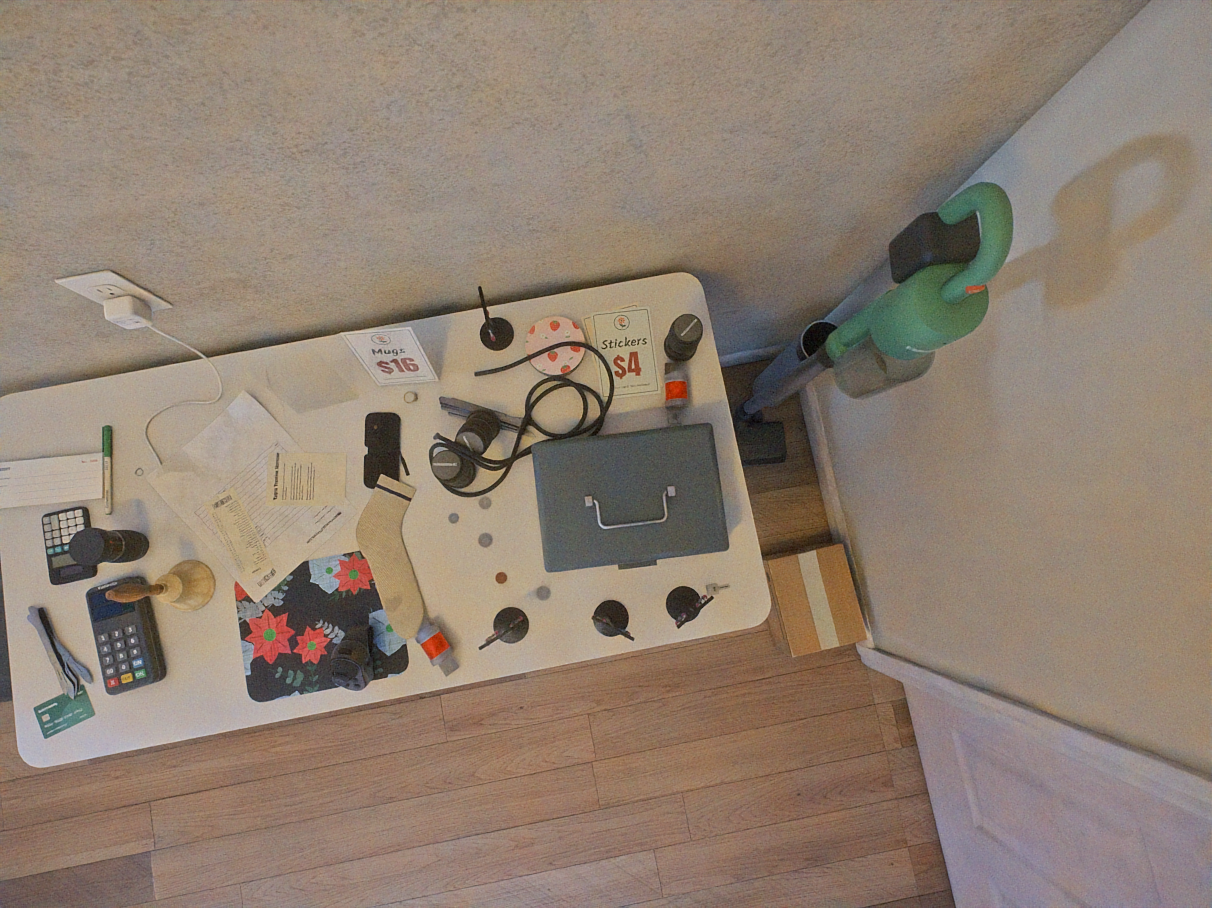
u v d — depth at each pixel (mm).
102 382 1004
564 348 998
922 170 890
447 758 1655
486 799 1644
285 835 1632
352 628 924
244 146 593
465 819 1639
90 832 1630
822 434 1671
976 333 991
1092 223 747
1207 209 617
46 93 495
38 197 607
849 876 1629
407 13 486
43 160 563
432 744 1659
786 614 1550
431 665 960
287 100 548
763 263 1115
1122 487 775
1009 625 1047
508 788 1648
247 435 996
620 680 1679
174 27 461
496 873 1625
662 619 970
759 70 624
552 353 997
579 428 989
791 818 1644
